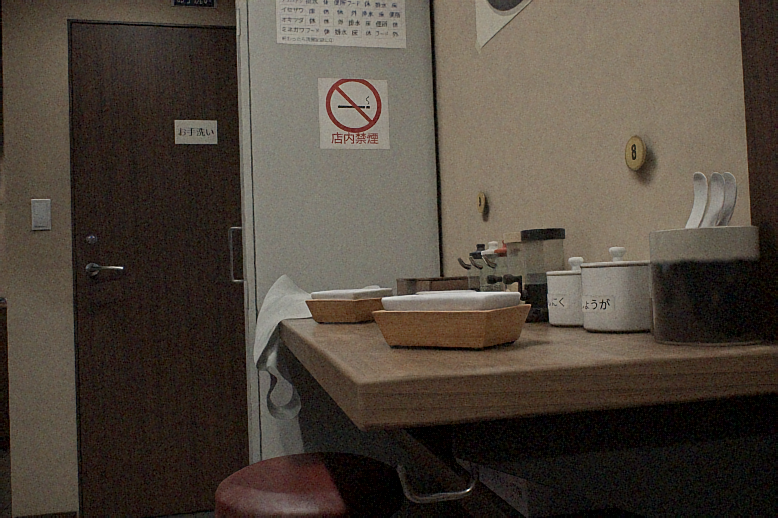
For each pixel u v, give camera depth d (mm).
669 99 767
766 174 616
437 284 1247
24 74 2680
